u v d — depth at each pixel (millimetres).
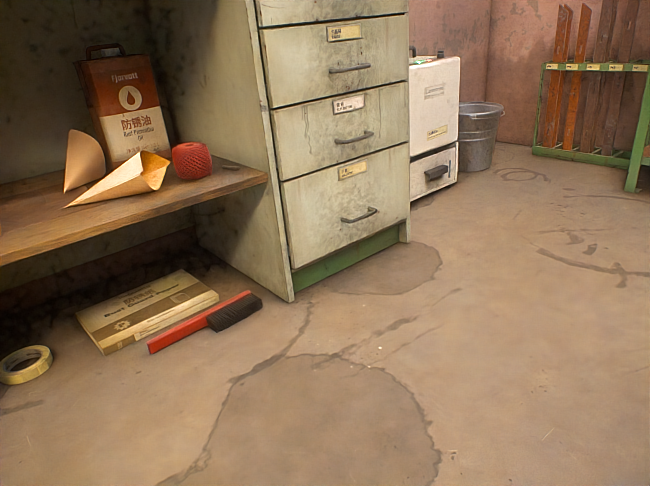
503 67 2317
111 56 1131
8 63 1129
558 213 1603
